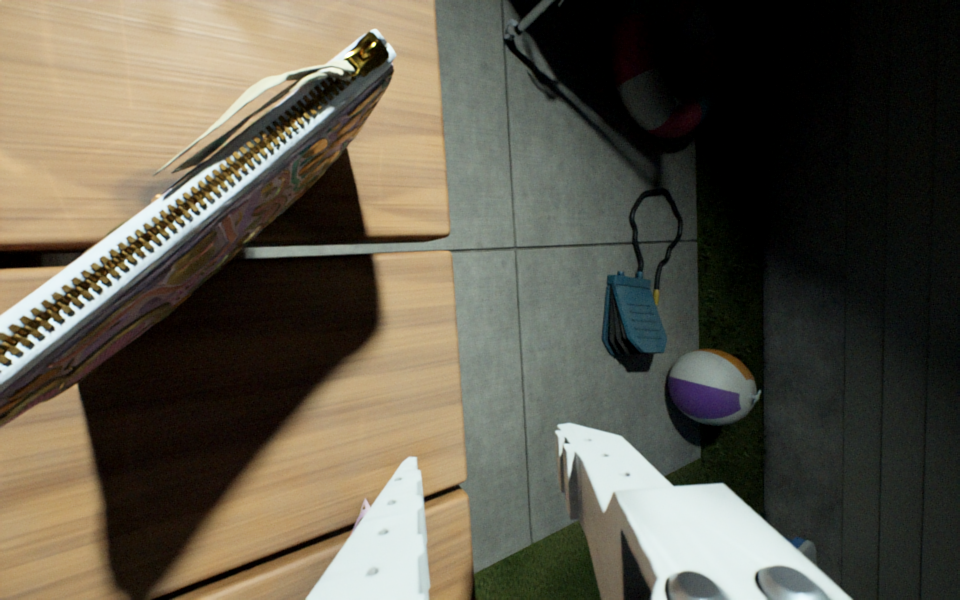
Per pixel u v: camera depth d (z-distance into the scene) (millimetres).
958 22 1274
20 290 134
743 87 1699
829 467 1690
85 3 139
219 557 166
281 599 179
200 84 157
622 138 1334
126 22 145
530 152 1145
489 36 1061
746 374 1305
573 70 1214
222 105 160
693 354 1401
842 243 1582
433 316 211
